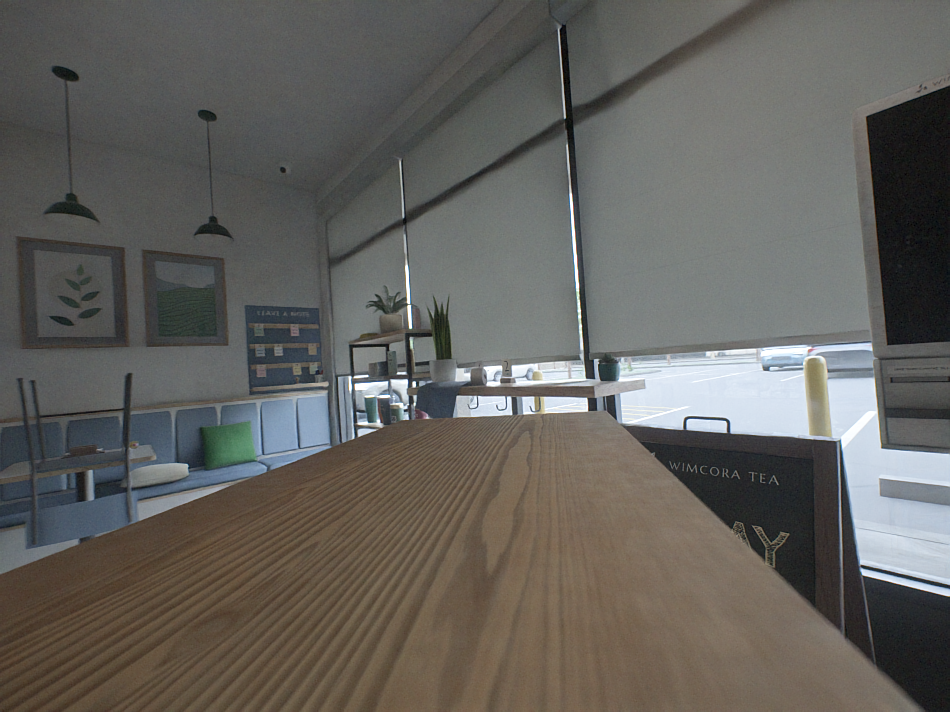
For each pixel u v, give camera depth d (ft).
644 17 5.057
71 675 0.581
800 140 3.945
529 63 6.452
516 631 0.609
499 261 7.086
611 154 5.441
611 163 5.446
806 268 3.941
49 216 7.494
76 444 9.123
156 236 10.490
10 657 0.631
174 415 10.337
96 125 9.206
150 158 10.510
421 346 8.993
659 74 4.939
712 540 0.857
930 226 2.772
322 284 13.100
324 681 0.536
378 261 10.343
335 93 8.703
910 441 2.877
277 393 12.131
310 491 1.439
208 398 11.002
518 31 6.245
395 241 9.698
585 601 0.673
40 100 8.311
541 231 6.377
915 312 2.838
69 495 8.629
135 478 8.717
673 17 4.793
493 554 0.863
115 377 9.807
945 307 2.735
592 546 0.868
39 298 9.036
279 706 0.500
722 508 3.371
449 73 7.879
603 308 5.599
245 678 0.551
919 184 2.802
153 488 8.872
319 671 0.555
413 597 0.720
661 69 4.919
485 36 7.100
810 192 3.903
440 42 7.539
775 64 4.075
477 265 7.519
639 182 5.167
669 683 0.494
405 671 0.543
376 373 9.087
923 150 2.783
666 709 0.458
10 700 0.541
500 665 0.542
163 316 10.446
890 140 2.898
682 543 0.853
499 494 1.260
